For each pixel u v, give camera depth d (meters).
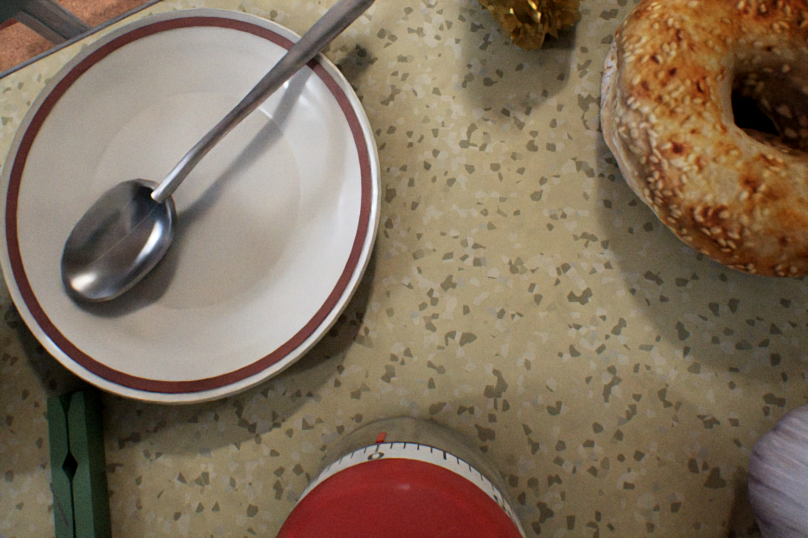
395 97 0.225
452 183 0.216
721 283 0.201
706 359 0.196
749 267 0.178
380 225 0.216
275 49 0.220
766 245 0.173
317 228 0.210
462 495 0.142
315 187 0.214
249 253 0.213
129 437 0.208
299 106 0.219
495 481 0.169
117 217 0.216
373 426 0.191
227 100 0.226
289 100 0.221
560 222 0.210
